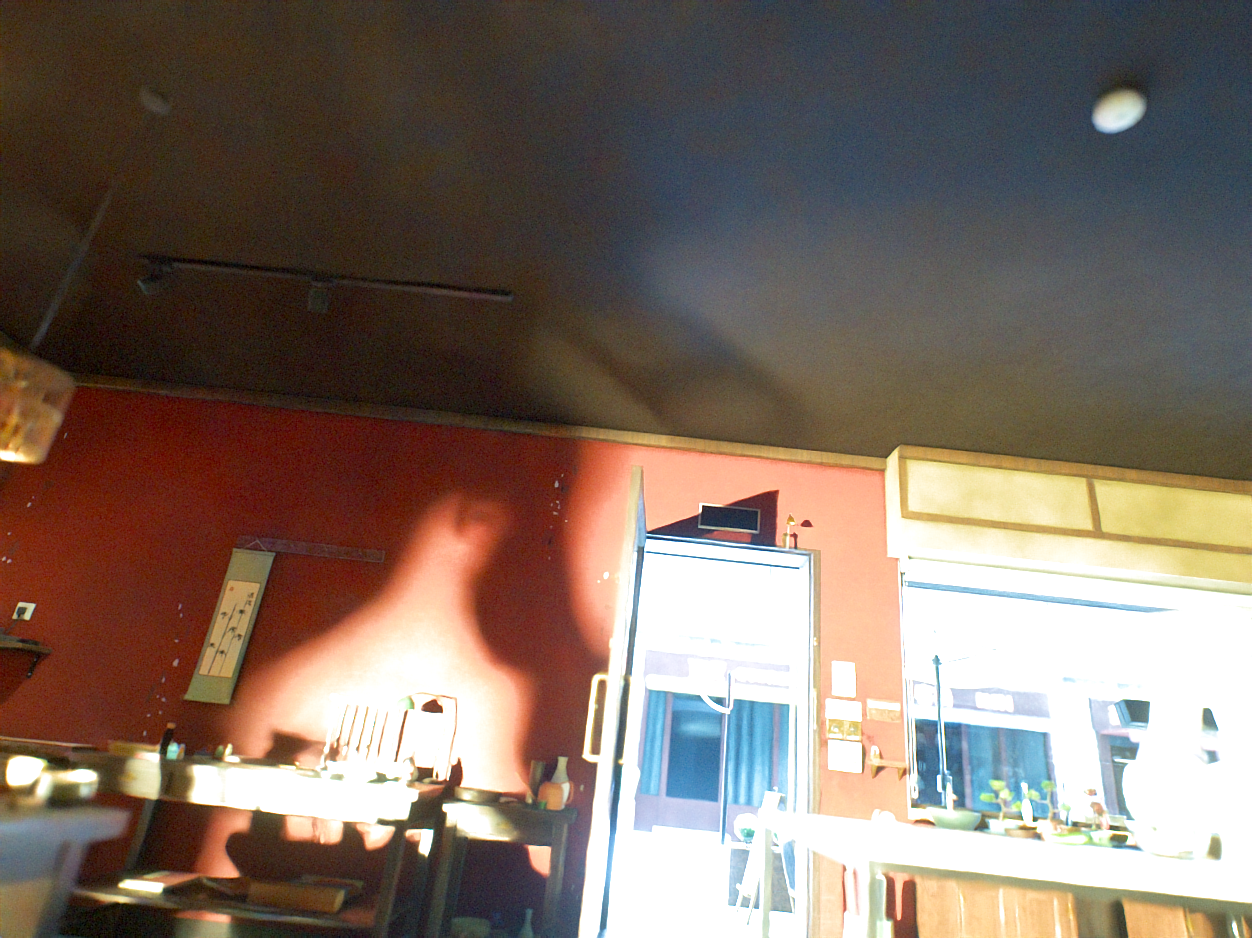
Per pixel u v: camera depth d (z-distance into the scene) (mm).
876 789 3463
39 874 1652
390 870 2738
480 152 2292
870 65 1877
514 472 4037
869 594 3828
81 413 4100
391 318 3261
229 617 3643
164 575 3760
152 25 1989
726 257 2637
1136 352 2914
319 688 3567
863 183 2247
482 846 3322
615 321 3097
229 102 2210
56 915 1705
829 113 2025
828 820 2677
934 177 2196
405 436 4103
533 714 3549
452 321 3231
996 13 1720
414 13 1875
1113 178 2130
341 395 4069
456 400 3975
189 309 3372
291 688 3564
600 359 3405
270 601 3724
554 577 3815
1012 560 3747
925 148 2101
